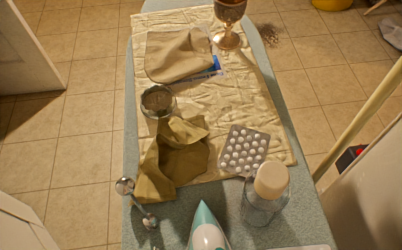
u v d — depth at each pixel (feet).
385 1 7.147
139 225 1.355
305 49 6.201
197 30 2.091
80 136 5.031
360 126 1.991
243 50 2.005
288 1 7.177
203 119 1.643
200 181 1.470
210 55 1.964
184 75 1.826
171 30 2.127
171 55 1.921
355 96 5.471
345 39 6.373
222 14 1.775
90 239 4.072
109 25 6.723
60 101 5.472
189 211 1.390
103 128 5.120
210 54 1.970
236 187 1.456
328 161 2.494
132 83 1.850
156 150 1.416
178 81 1.846
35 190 4.485
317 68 5.885
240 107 1.727
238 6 1.721
